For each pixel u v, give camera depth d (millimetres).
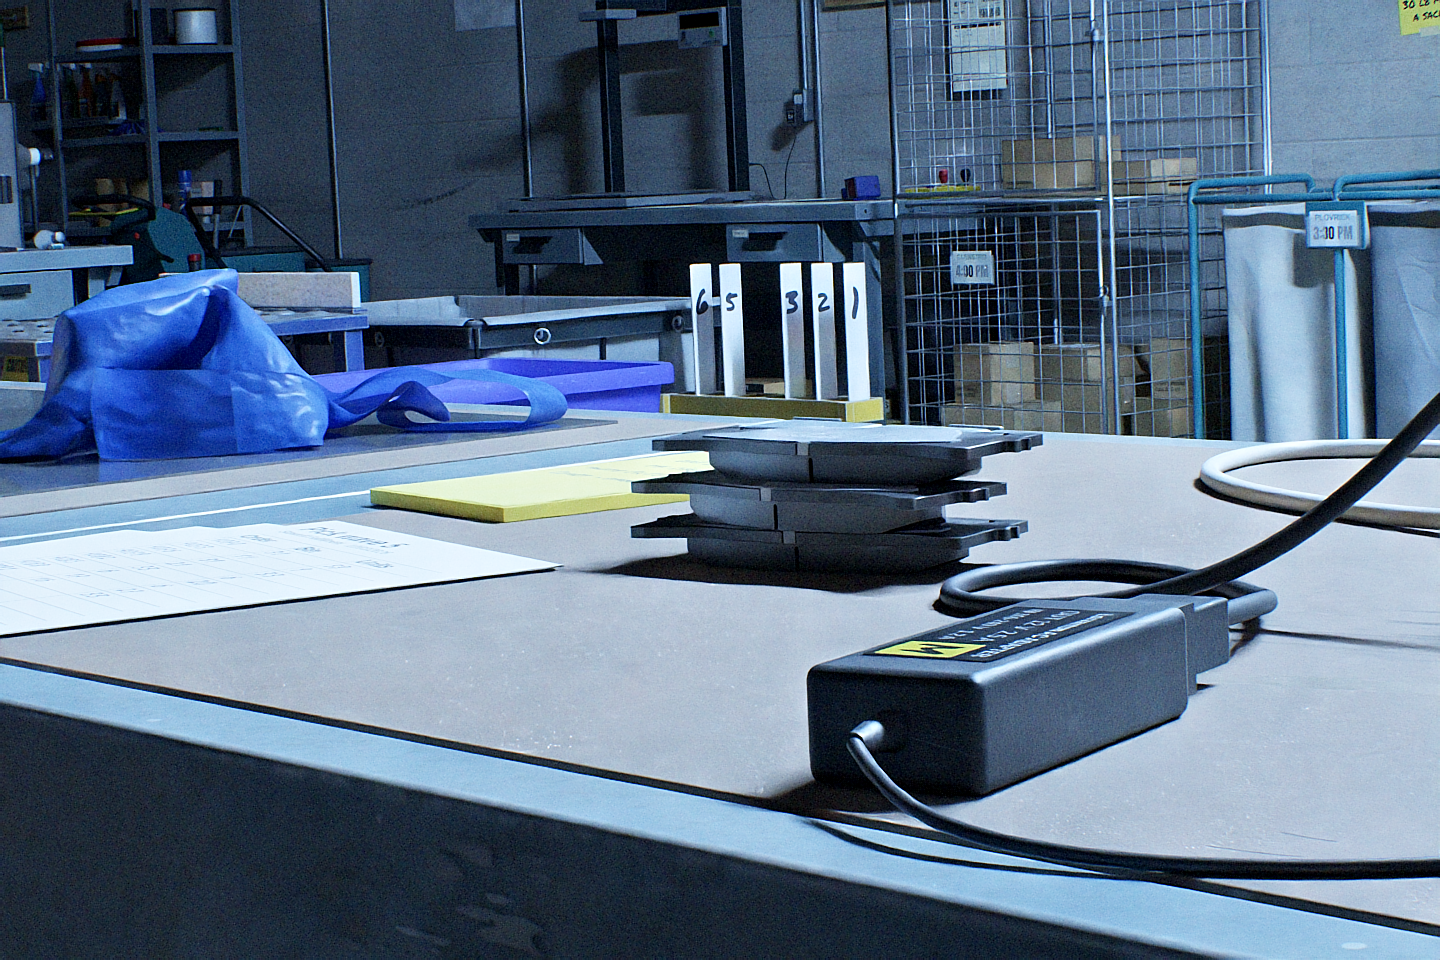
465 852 757
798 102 9672
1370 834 668
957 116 9229
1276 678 864
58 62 12293
